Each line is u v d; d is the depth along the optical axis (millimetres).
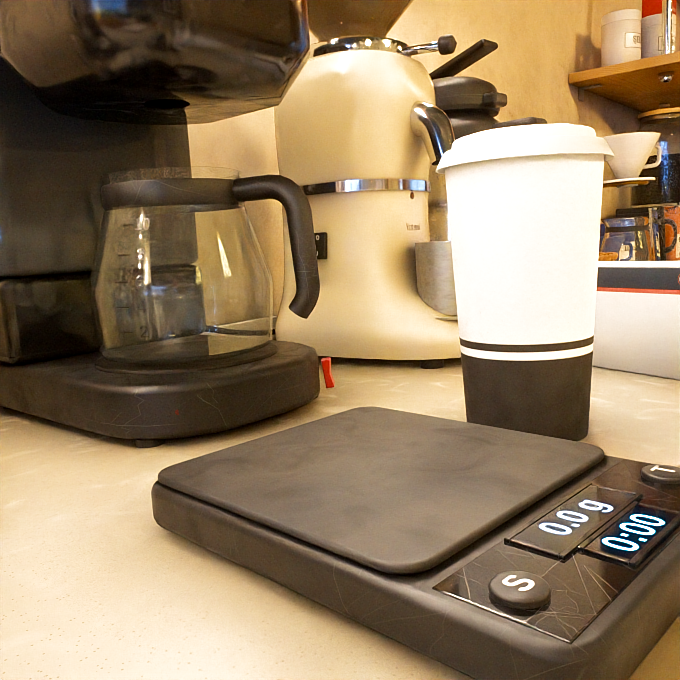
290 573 217
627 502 229
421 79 653
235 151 794
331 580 203
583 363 364
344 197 639
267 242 842
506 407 365
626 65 1489
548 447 284
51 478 360
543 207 339
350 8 641
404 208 661
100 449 409
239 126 797
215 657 194
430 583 186
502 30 1306
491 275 355
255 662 191
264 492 251
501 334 358
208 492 254
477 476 255
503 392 364
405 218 663
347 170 633
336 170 638
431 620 176
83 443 425
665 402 445
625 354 543
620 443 366
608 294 550
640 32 1524
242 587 233
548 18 1471
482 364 370
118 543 274
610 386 498
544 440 294
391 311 626
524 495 234
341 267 649
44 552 270
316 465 278
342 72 616
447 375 570
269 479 264
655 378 516
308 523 221
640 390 481
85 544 275
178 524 263
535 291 347
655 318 515
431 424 329
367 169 631
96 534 285
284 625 208
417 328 609
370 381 563
